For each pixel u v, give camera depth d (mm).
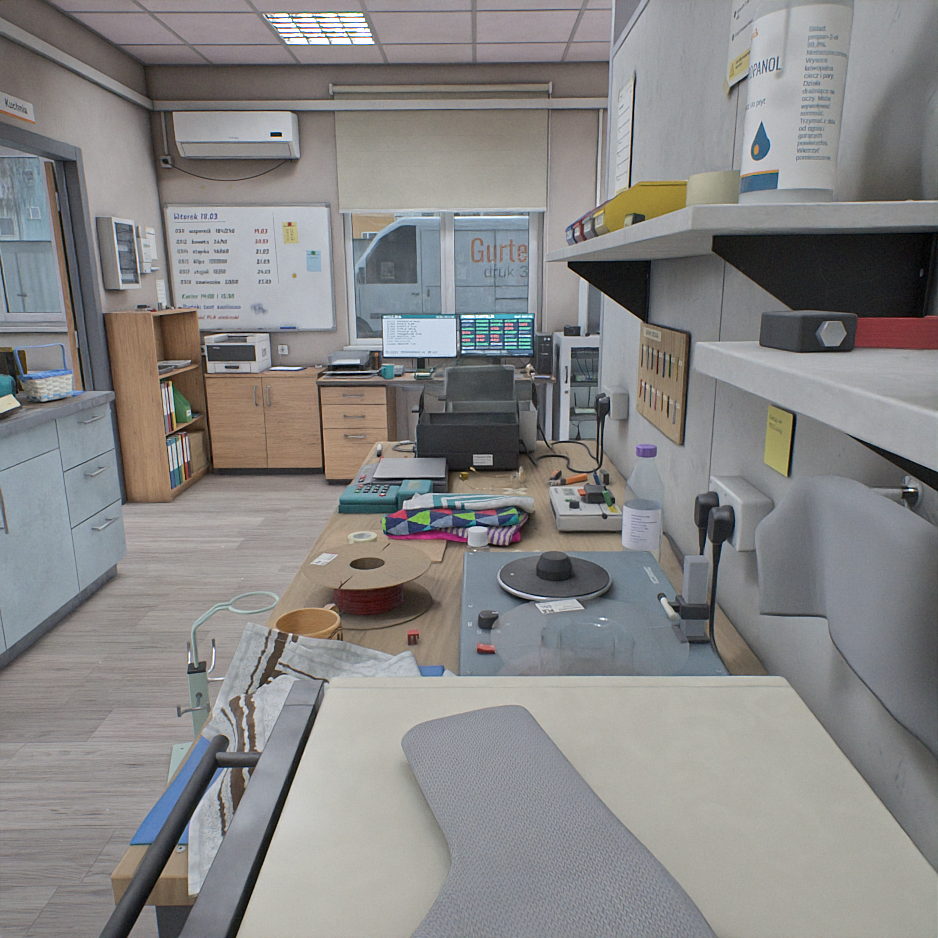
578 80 5306
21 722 2507
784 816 409
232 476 5582
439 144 5397
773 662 983
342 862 379
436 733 445
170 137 5413
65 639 3077
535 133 5377
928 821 652
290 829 402
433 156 5416
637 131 1789
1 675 2805
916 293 645
